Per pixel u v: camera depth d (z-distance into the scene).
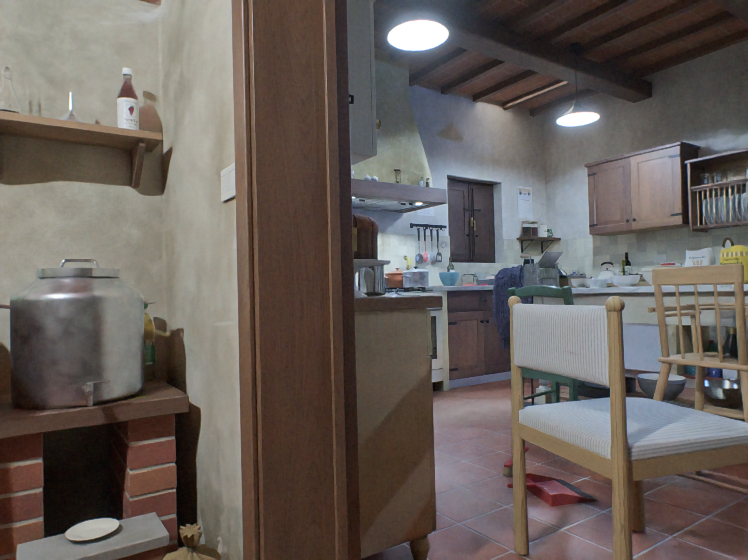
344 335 1.303
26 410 1.373
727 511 1.998
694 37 4.440
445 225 5.311
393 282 4.679
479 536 1.846
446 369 4.537
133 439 1.484
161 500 1.522
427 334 1.698
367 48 1.745
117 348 1.456
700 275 1.967
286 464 1.208
